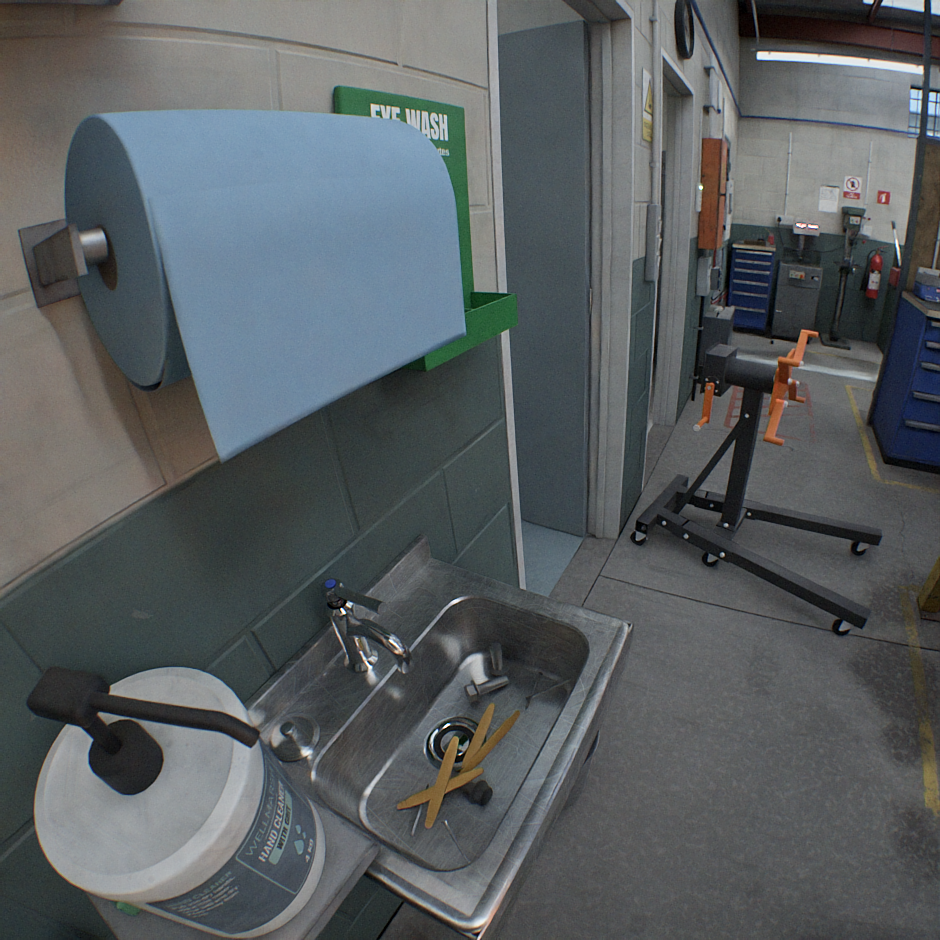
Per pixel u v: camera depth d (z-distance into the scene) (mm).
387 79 495
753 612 1709
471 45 613
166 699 279
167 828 195
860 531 1869
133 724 232
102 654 308
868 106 3933
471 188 710
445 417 775
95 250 198
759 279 4859
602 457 1952
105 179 179
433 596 698
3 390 223
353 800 494
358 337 320
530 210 1588
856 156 4237
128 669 332
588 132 1408
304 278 266
